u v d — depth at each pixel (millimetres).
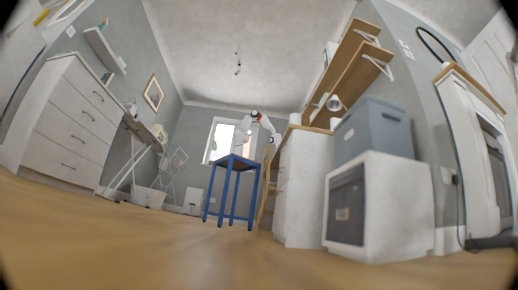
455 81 639
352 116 852
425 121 705
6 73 416
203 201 3259
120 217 731
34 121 554
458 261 326
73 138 882
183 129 3701
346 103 1550
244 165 2198
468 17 926
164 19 1953
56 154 743
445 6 1008
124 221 665
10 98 528
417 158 748
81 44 1017
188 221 1646
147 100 2421
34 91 617
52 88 635
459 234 490
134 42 1770
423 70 852
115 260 243
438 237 510
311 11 1733
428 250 540
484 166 468
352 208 667
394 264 468
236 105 3896
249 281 325
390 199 569
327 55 1637
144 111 2440
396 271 380
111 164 1861
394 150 657
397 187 587
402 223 541
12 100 525
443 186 578
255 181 1990
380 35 1085
